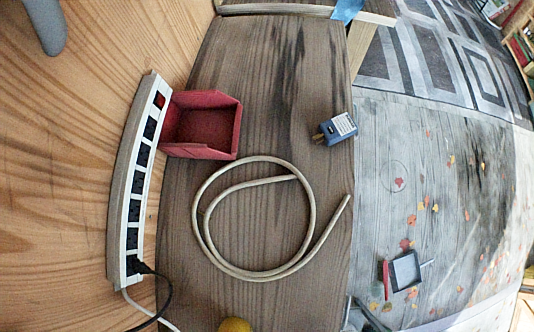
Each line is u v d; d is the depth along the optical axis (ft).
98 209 0.631
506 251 3.250
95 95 0.586
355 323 2.869
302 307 0.971
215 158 1.177
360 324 2.854
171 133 1.187
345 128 1.171
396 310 3.243
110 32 0.574
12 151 0.211
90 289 0.475
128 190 0.735
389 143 4.310
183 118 1.282
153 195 1.074
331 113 1.294
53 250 0.344
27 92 0.250
